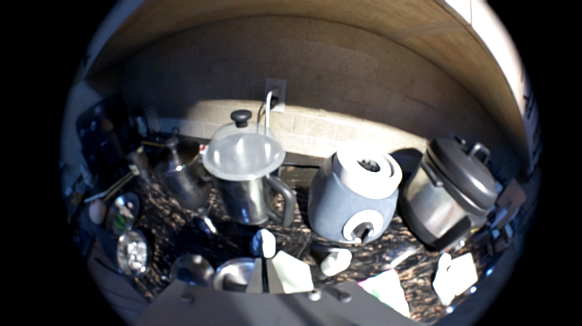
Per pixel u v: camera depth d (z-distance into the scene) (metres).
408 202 0.354
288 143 0.560
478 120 0.355
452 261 0.212
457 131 0.423
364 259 0.268
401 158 0.549
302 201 0.394
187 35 0.308
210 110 0.498
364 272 0.241
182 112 0.505
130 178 0.295
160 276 0.139
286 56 0.378
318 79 0.414
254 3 0.201
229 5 0.191
